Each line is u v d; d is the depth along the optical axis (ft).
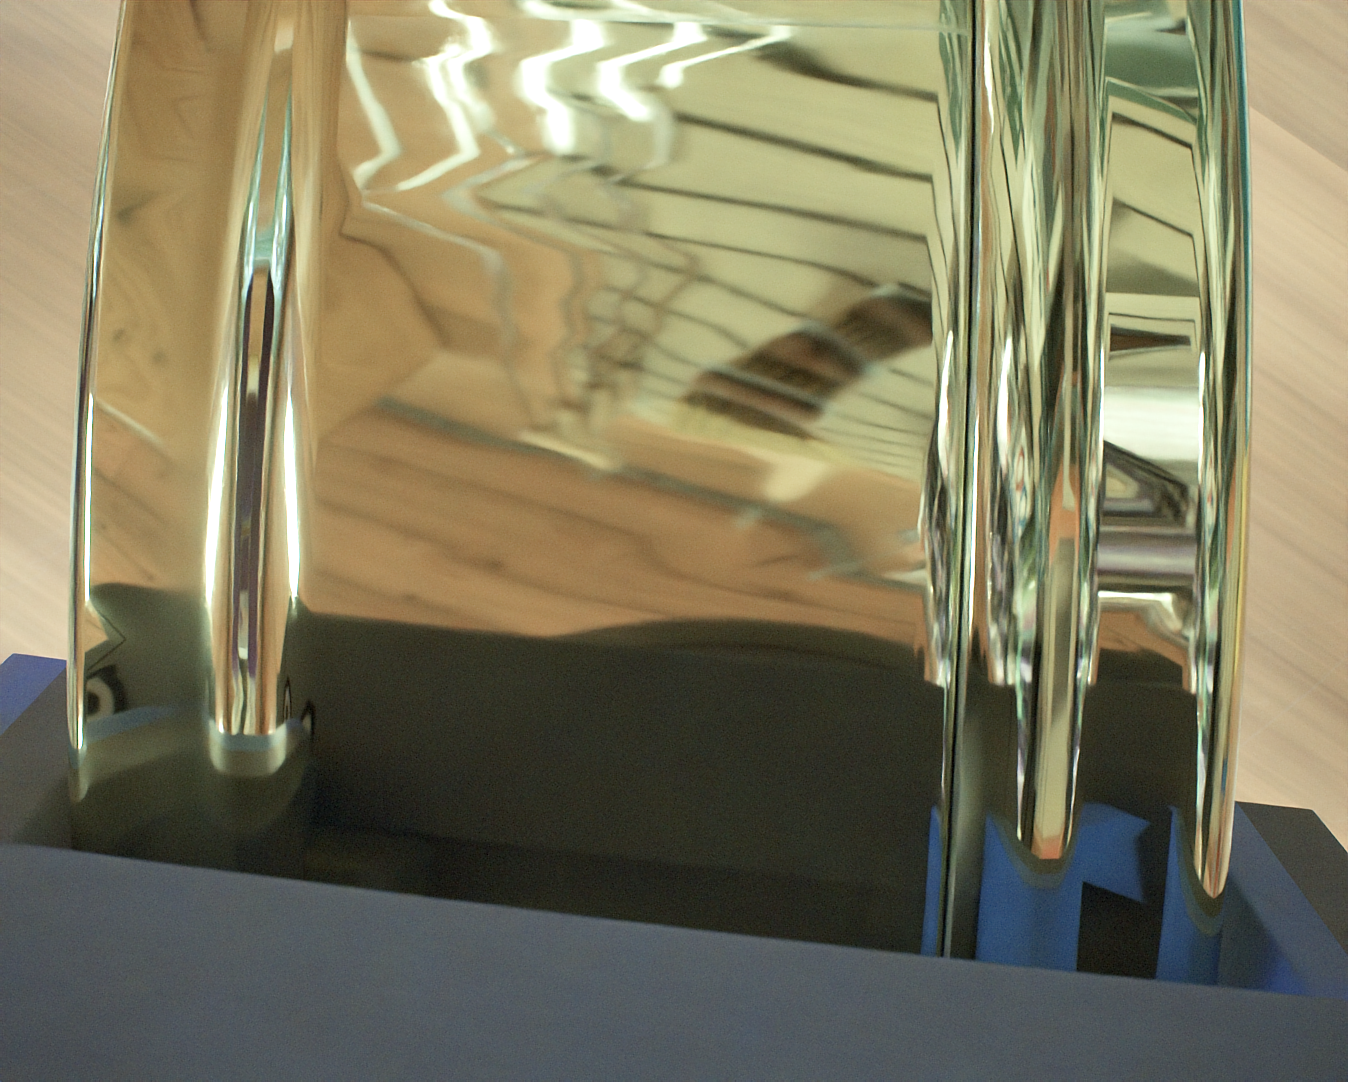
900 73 0.357
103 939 0.230
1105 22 0.368
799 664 0.349
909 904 0.353
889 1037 0.230
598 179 0.355
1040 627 0.350
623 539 0.350
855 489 0.348
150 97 0.368
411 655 0.352
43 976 0.222
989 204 0.352
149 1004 0.220
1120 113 0.364
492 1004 0.228
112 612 0.361
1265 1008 0.244
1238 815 0.444
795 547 0.349
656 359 0.351
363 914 0.241
